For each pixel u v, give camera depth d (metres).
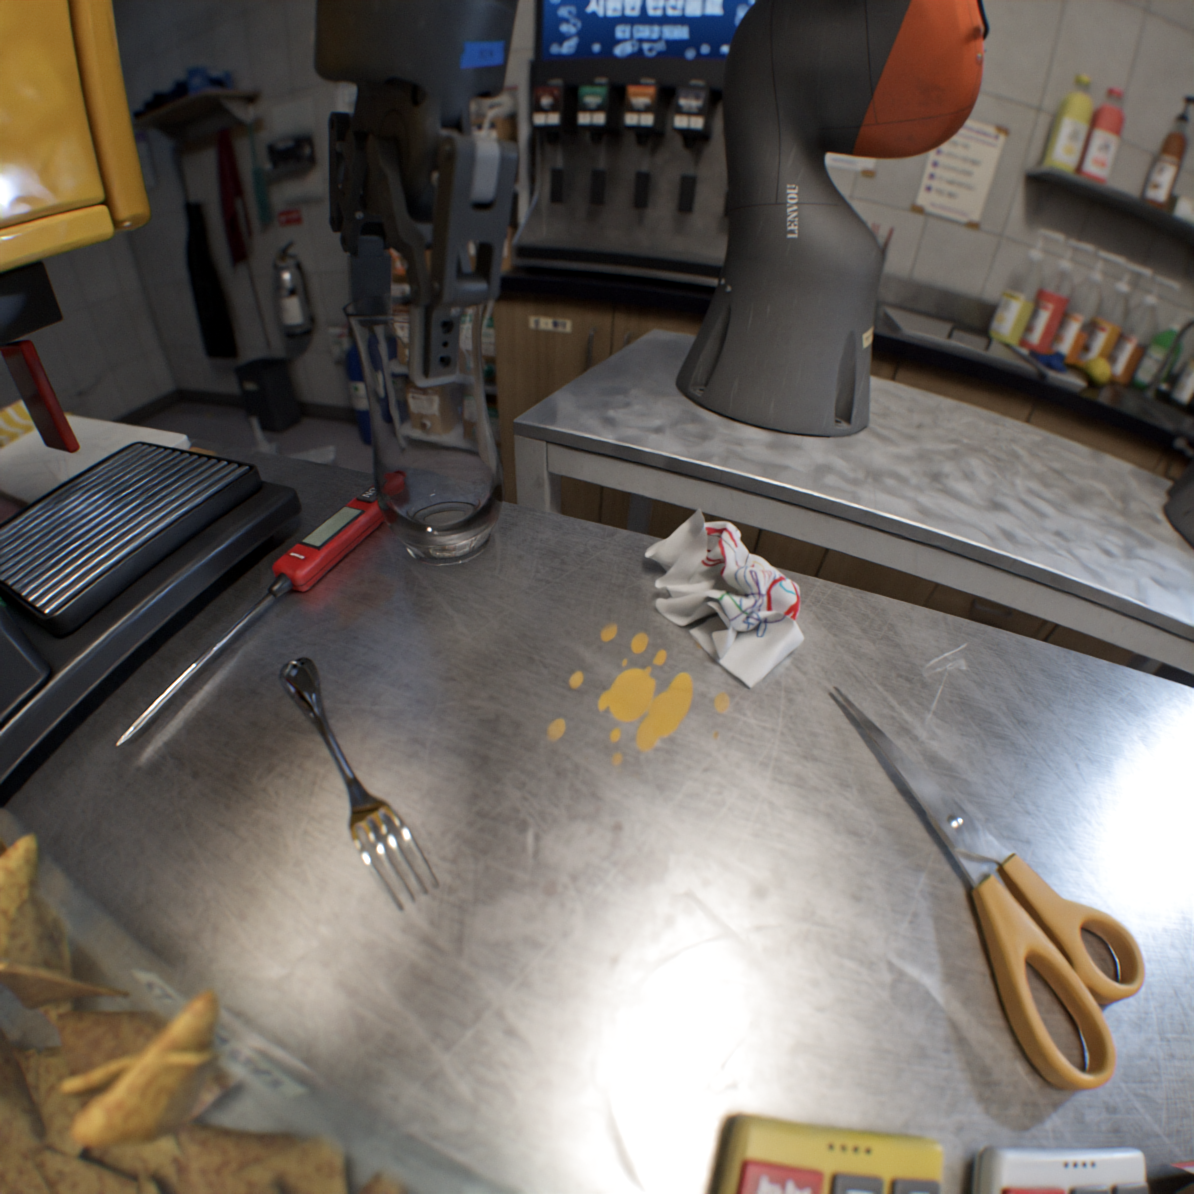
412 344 0.199
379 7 0.106
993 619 1.354
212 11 1.247
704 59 0.864
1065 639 1.296
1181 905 0.153
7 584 0.200
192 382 2.742
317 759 0.204
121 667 0.227
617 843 0.188
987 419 0.632
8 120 0.090
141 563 0.229
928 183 1.183
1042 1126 0.103
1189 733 0.227
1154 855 0.173
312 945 0.149
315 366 2.378
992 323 1.234
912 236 1.302
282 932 0.150
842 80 0.308
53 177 0.116
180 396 2.858
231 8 1.238
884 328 1.049
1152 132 0.808
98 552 0.227
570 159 1.151
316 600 0.277
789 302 0.441
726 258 0.482
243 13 1.253
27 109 0.094
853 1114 0.117
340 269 1.979
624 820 0.195
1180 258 0.977
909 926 0.163
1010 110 0.960
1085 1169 0.081
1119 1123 0.097
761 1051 0.134
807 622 0.286
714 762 0.217
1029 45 0.821
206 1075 0.087
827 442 0.493
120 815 0.170
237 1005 0.129
